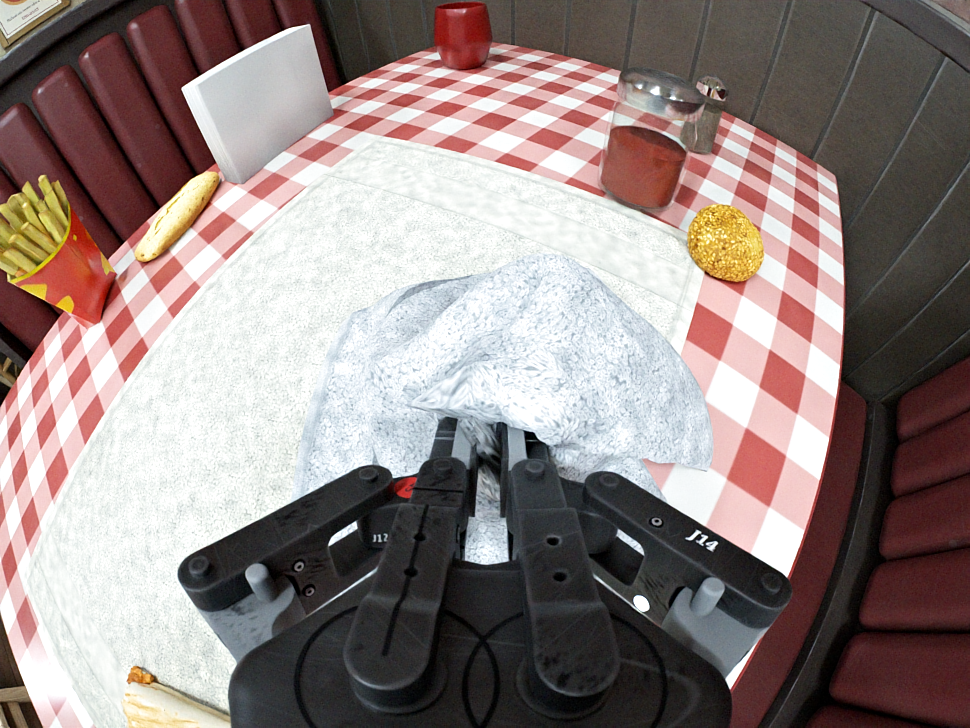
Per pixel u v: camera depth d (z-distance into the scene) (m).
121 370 0.227
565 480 0.103
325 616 0.056
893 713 0.126
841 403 0.477
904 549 0.260
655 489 0.153
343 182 0.304
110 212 0.479
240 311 0.240
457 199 0.281
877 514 0.372
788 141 0.357
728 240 0.214
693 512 0.170
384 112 0.379
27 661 0.097
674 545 0.071
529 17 0.448
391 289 0.240
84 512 0.166
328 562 0.080
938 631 0.143
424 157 0.314
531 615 0.051
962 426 0.235
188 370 0.218
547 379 0.111
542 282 0.120
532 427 0.112
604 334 0.122
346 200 0.290
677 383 0.142
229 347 0.225
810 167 0.336
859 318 0.437
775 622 0.336
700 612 0.059
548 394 0.111
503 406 0.115
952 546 0.185
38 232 0.165
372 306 0.223
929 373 0.361
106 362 0.232
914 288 0.323
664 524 0.077
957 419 0.251
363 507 0.087
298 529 0.075
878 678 0.171
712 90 0.260
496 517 0.150
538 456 0.114
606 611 0.050
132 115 0.418
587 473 0.135
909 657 0.151
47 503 0.169
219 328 0.234
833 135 0.300
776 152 0.345
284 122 0.334
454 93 0.396
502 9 0.457
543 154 0.317
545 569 0.062
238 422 0.199
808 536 0.386
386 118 0.370
